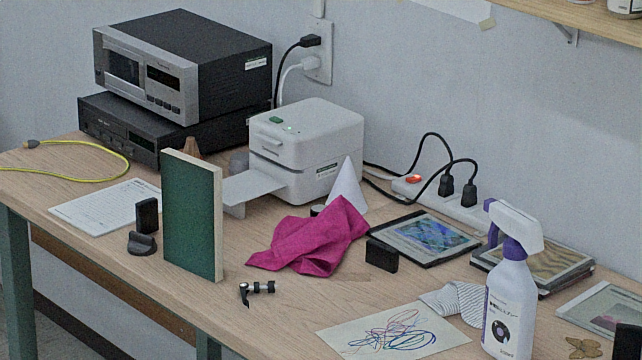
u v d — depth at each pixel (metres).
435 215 2.168
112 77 2.387
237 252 2.038
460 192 2.222
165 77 2.261
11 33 3.203
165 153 1.927
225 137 2.358
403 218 2.133
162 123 2.303
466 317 1.865
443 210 2.163
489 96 2.114
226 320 1.856
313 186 2.181
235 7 2.532
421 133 2.252
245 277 1.968
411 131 2.269
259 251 2.042
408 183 2.225
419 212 2.153
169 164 1.929
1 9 3.207
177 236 1.970
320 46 2.368
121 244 2.053
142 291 1.975
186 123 2.261
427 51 2.188
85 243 2.062
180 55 2.276
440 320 1.866
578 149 2.010
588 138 1.990
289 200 2.178
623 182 1.964
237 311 1.879
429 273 1.991
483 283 1.967
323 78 2.388
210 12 2.594
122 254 2.024
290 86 2.476
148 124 2.298
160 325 3.067
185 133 2.290
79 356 3.312
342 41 2.335
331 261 1.977
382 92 2.295
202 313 1.872
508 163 2.124
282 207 2.182
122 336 3.214
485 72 2.106
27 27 3.138
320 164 2.175
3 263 2.389
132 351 3.199
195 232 1.940
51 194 2.208
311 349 1.793
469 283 1.917
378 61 2.281
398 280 1.970
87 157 2.346
